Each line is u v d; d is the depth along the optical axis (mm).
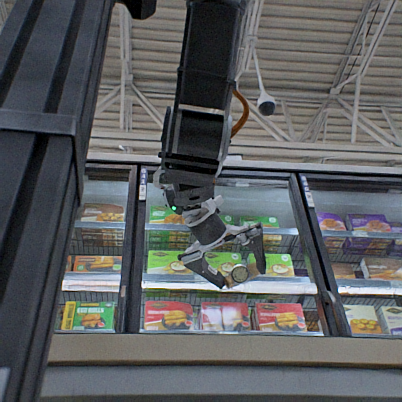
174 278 1876
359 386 510
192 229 769
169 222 1916
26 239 201
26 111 260
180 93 533
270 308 1689
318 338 532
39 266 193
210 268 844
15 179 224
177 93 534
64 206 242
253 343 518
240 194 2074
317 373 514
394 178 2245
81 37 322
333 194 2301
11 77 294
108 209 2126
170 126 537
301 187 2143
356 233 2154
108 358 488
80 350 490
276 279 1929
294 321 1665
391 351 532
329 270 1822
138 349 498
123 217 2104
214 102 532
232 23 526
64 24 330
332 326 1654
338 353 522
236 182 2186
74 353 488
